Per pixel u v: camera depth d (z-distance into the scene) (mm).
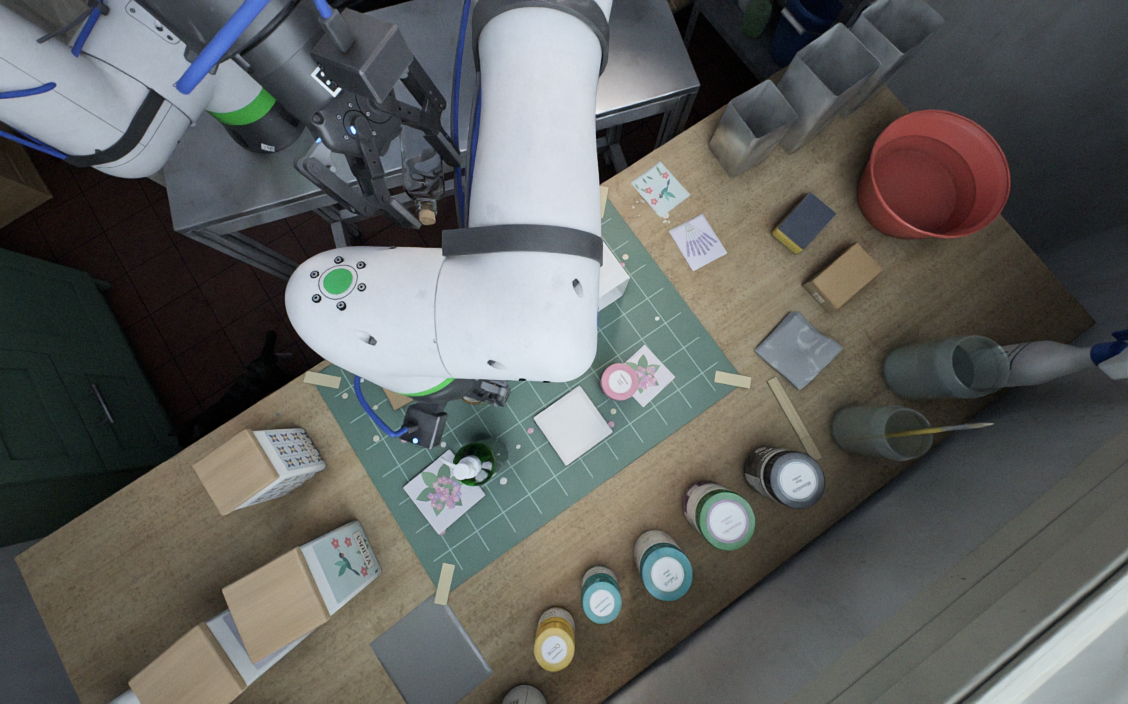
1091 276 872
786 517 636
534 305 267
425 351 279
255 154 776
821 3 1227
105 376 1253
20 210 1514
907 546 529
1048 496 454
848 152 727
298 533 630
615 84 800
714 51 1641
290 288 277
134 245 1515
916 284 691
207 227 774
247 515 634
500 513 632
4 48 434
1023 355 578
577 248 274
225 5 222
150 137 576
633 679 625
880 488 644
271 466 537
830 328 680
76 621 611
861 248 671
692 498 595
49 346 1153
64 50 485
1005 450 574
